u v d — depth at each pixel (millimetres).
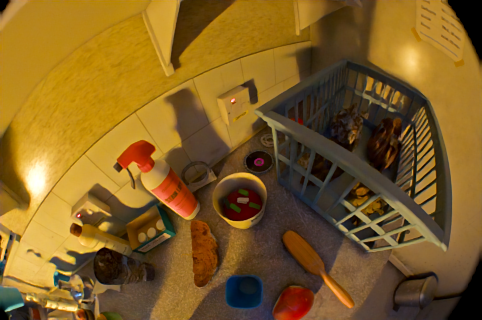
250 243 336
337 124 439
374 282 173
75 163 224
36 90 103
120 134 275
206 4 222
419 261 316
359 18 247
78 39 101
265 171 447
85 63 157
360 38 305
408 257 427
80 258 312
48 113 143
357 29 288
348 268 227
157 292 278
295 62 499
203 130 420
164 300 263
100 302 237
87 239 230
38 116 127
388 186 115
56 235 223
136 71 235
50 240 207
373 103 430
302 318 187
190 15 224
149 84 269
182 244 363
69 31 63
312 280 241
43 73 90
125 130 279
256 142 544
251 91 450
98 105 218
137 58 221
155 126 323
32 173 146
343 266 235
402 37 155
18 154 105
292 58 476
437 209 70
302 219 342
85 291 225
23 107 90
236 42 328
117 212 360
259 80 443
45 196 185
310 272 233
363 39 298
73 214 230
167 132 352
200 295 269
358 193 257
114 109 246
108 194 317
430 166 257
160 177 267
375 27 222
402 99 274
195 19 236
